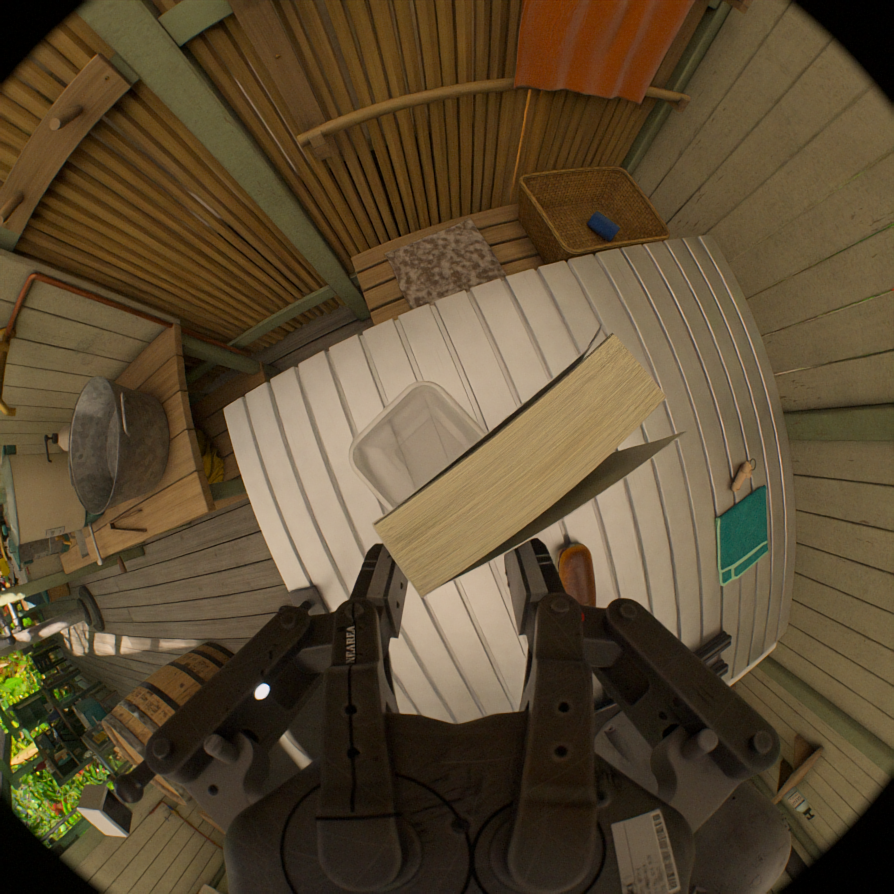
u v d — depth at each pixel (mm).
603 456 84
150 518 585
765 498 360
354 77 247
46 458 421
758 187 258
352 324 1166
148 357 582
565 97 347
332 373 434
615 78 215
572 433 87
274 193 418
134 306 437
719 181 340
